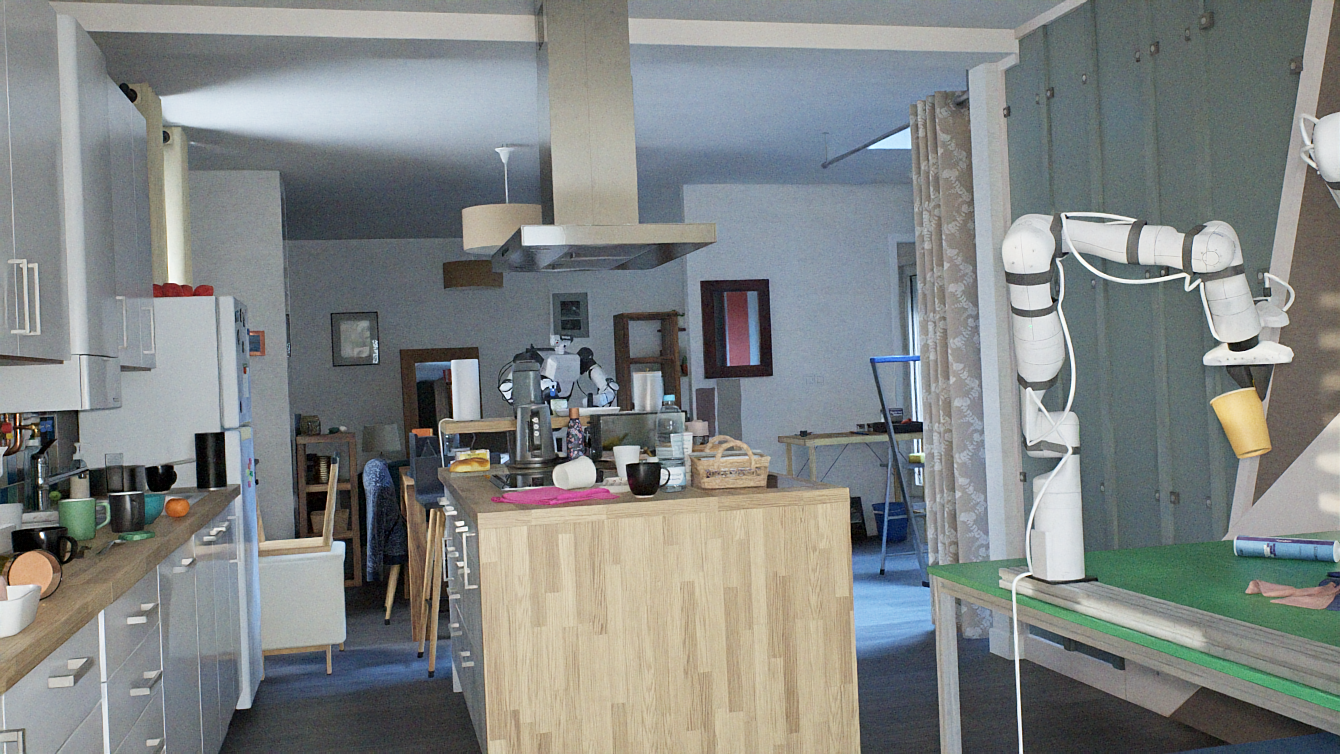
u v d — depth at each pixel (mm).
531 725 3161
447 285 9412
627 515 3230
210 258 7240
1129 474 4318
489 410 11211
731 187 8667
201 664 3472
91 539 2932
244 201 7291
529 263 4196
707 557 3282
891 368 8945
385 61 4986
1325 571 2632
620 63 4030
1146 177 4129
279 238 7336
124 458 4461
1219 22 3774
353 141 6578
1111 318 4383
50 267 2990
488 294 11223
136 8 4119
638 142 6958
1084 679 4618
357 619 6519
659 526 3251
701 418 8589
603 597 3211
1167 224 4057
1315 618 2183
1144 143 4132
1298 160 3461
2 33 2665
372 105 5755
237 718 4643
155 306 4494
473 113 6021
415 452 6151
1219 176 3803
